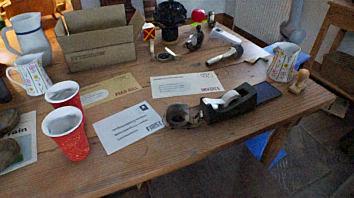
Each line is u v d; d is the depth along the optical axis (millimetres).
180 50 826
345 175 1148
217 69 712
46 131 373
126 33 666
